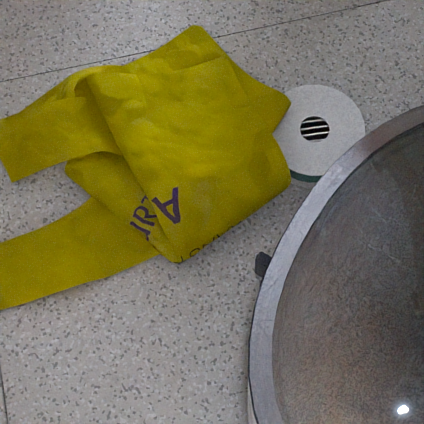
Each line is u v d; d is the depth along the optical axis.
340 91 0.786
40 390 0.698
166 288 0.725
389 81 0.788
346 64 0.795
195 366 0.702
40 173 0.763
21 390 0.698
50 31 0.813
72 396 0.696
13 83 0.795
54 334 0.713
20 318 0.719
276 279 0.532
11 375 0.702
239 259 0.733
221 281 0.726
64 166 0.765
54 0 0.824
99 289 0.726
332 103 0.751
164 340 0.710
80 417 0.690
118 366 0.703
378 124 0.774
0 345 0.711
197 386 0.696
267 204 0.749
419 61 0.795
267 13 0.815
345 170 0.556
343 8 0.816
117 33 0.811
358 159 0.559
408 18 0.810
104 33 0.811
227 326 0.713
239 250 0.735
